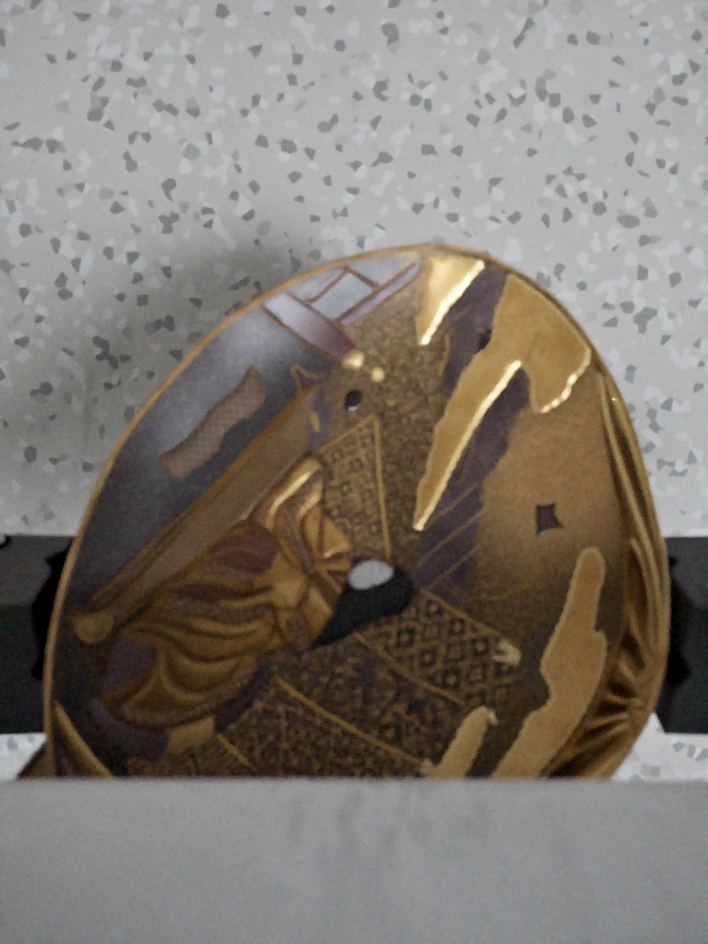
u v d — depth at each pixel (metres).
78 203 0.146
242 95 0.146
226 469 0.089
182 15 0.145
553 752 0.085
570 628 0.088
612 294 0.150
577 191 0.148
